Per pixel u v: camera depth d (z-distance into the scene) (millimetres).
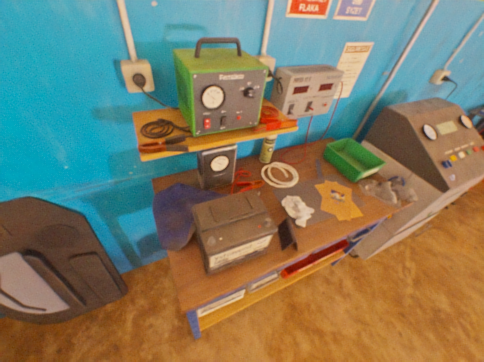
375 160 1127
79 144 743
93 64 608
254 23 717
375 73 1158
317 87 896
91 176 848
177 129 689
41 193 807
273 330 1293
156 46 643
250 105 650
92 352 1150
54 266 988
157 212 856
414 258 1732
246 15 690
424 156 1044
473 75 1676
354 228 878
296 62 894
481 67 1641
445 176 998
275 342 1251
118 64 633
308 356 1217
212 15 650
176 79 675
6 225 803
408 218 1182
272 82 911
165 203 875
